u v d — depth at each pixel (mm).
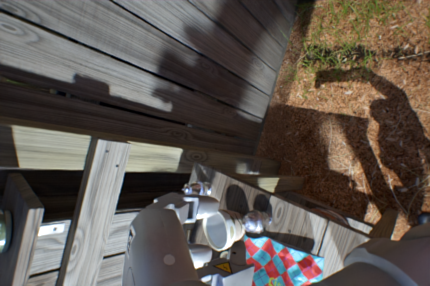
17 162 496
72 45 661
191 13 921
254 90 1367
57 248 602
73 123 712
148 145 724
